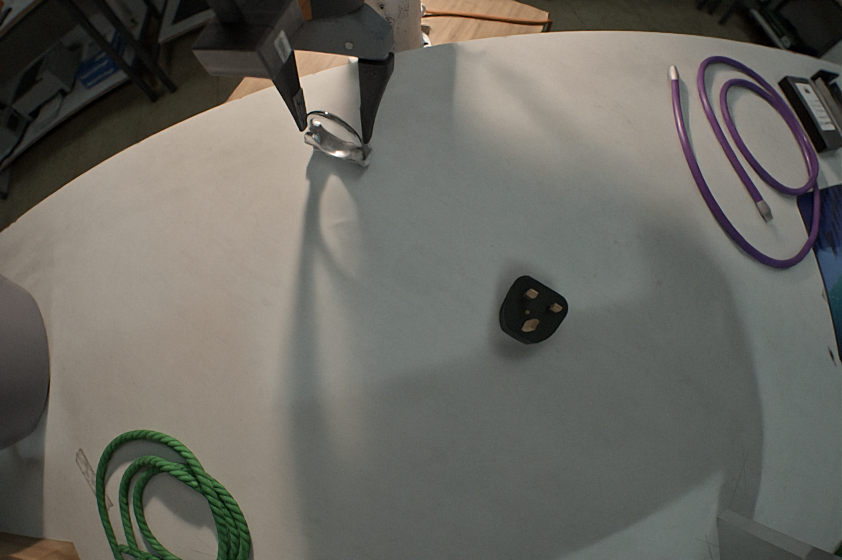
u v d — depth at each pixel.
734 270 0.309
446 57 0.344
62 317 0.276
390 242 0.302
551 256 0.304
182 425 0.265
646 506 0.263
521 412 0.278
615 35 0.367
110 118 1.220
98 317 0.279
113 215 0.300
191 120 0.323
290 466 0.264
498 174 0.318
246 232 0.300
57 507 0.232
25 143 0.981
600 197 0.317
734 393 0.285
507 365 0.286
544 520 0.261
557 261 0.304
